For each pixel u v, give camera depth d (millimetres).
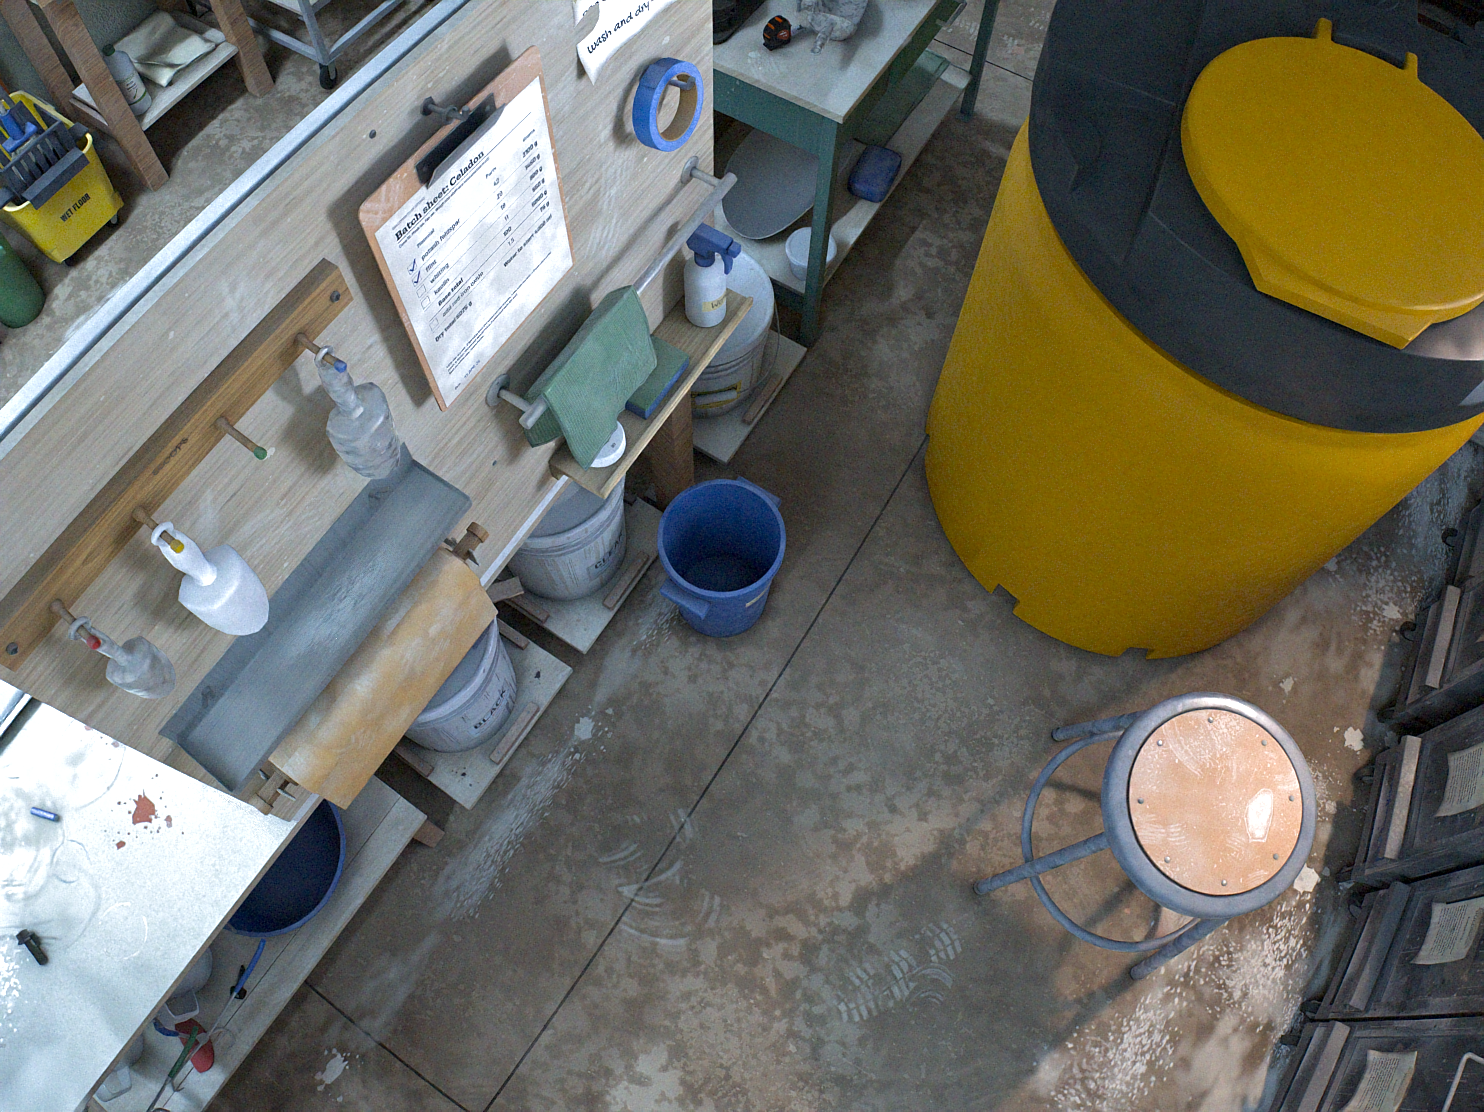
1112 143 1474
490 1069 1748
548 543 1866
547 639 2233
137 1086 1522
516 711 2054
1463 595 1952
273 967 1658
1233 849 1416
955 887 1933
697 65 1277
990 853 1968
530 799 2043
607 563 2122
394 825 1810
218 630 934
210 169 3015
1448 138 1327
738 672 2191
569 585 2105
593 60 1052
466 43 874
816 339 2650
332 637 1019
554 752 2097
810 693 2163
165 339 722
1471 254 1210
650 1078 1743
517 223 1030
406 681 1131
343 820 1812
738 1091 1728
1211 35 1504
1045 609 2139
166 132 3111
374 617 1017
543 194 1048
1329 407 1309
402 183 844
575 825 2014
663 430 2048
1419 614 2129
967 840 1984
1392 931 1612
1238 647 2185
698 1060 1761
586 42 1036
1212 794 1465
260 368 805
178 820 1292
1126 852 1429
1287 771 1476
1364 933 1708
